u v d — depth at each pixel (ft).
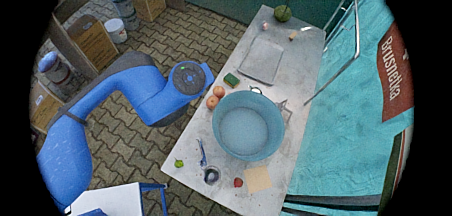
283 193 2.731
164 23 7.976
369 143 2.589
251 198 2.665
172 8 8.533
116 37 6.867
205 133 3.078
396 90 2.098
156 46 7.285
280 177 2.843
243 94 2.962
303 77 3.842
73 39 5.027
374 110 2.829
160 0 7.838
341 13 5.819
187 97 1.104
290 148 3.083
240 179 2.648
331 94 5.001
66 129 0.843
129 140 5.442
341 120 3.802
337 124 3.903
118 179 4.885
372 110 2.886
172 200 4.799
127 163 5.127
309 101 3.332
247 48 3.988
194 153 2.907
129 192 2.683
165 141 5.537
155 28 7.776
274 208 2.619
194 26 8.015
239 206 2.600
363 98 3.328
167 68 6.823
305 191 3.856
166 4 8.512
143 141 5.471
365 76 3.590
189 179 2.719
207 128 3.122
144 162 5.188
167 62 6.946
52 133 0.804
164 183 4.977
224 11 8.201
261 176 2.821
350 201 2.161
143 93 1.115
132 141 5.436
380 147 2.325
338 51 5.632
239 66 3.730
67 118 0.866
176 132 5.700
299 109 3.461
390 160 1.735
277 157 2.992
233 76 3.558
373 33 3.808
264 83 3.673
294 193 4.288
